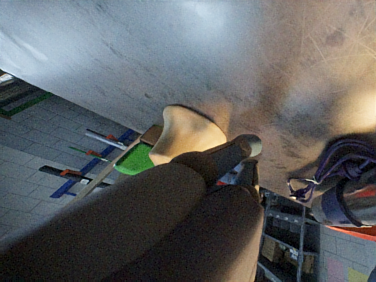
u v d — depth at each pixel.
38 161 2.059
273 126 0.114
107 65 0.102
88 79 0.127
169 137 0.119
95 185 0.740
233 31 0.060
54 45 0.097
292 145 0.133
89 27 0.076
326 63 0.061
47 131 2.215
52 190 2.059
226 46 0.067
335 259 1.574
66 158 2.259
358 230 0.327
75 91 0.158
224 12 0.055
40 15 0.077
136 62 0.091
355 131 0.093
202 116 0.127
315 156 0.140
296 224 1.951
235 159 0.058
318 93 0.076
